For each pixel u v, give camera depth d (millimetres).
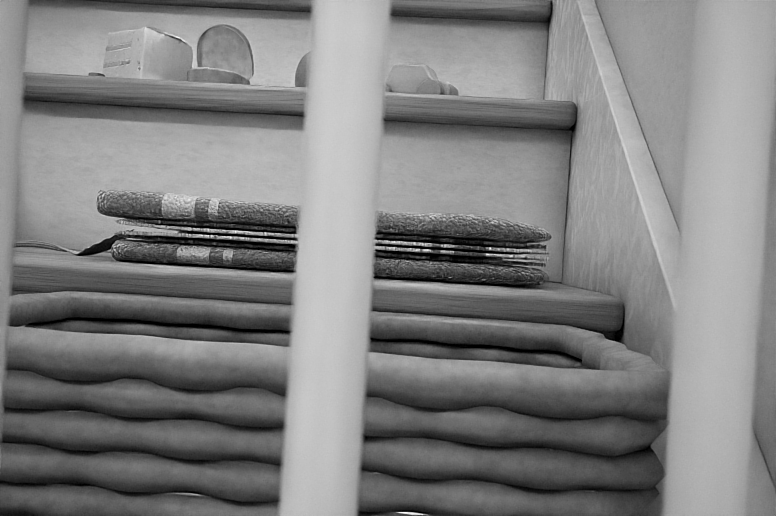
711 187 110
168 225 656
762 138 110
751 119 109
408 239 608
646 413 328
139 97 838
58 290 583
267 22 1113
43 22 1135
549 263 835
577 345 502
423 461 323
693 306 112
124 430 337
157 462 338
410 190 845
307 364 114
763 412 368
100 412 340
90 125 869
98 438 336
